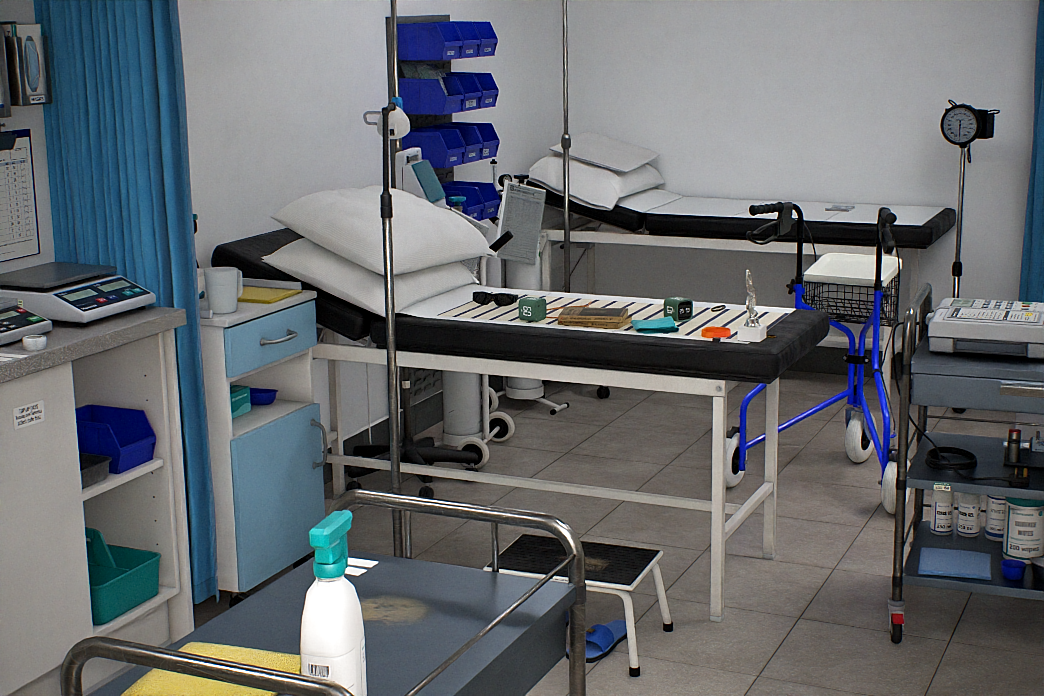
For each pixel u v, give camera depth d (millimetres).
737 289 6905
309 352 4399
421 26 5452
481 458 5480
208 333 4029
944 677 3789
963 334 3884
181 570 3993
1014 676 3790
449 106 5525
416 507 2352
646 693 3724
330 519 1780
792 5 6539
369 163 5477
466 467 5332
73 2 3802
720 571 4104
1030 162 6273
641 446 5758
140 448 3860
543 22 6743
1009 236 6368
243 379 4515
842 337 6430
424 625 2129
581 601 2271
